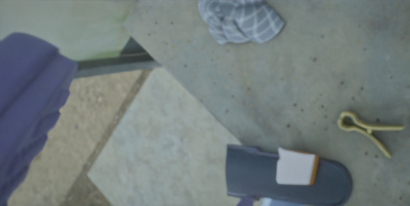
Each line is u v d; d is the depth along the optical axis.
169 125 1.580
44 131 0.061
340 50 0.501
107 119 1.724
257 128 0.561
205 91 0.589
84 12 0.966
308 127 0.530
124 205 1.730
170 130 1.581
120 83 1.671
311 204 0.535
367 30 0.484
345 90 0.504
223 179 1.507
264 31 0.523
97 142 1.766
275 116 0.548
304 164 0.508
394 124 0.483
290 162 0.516
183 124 1.552
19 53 0.062
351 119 0.505
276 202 1.179
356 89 0.498
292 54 0.528
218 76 0.577
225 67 0.571
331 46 0.505
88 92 1.751
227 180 0.580
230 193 0.586
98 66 1.102
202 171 1.541
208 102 0.589
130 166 1.688
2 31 0.827
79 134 1.806
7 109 0.052
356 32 0.490
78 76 1.065
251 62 0.553
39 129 0.056
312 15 0.510
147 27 0.619
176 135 1.571
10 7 0.801
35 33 0.899
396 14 0.467
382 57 0.480
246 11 0.525
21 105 0.054
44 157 1.925
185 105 1.538
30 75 0.059
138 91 1.625
